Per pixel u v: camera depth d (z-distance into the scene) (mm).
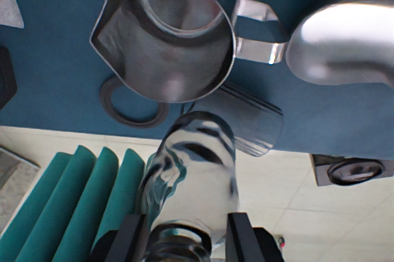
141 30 243
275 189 1762
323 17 246
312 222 2073
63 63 306
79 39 282
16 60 308
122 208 919
